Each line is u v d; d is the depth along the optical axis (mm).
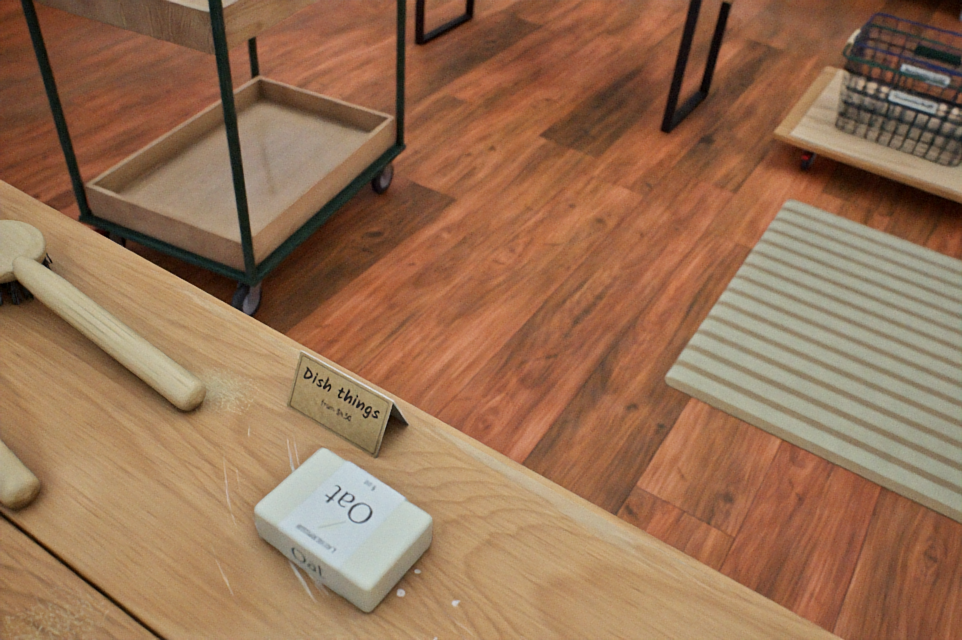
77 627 439
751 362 1774
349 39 2832
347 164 1906
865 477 1570
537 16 3107
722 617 473
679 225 2152
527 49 2883
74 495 499
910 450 1622
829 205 2281
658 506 1486
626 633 461
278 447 538
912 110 2236
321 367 545
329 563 449
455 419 1602
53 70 2512
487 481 531
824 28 3244
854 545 1456
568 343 1786
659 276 1985
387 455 540
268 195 1853
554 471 1527
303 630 448
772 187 2328
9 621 438
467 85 2645
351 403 539
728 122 2596
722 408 1673
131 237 1742
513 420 1611
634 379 1721
